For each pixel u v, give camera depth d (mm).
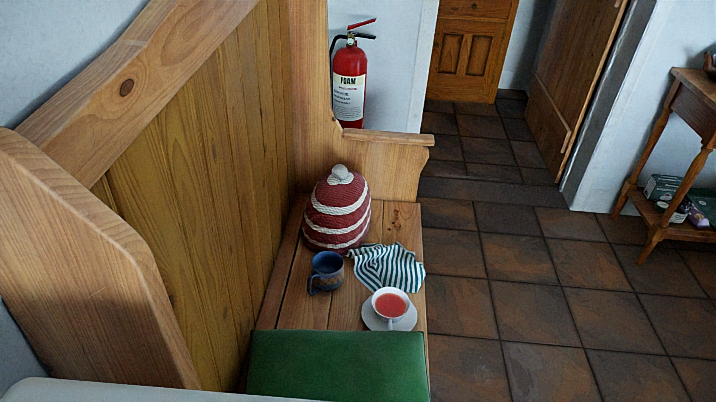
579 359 1702
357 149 1547
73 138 397
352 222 1379
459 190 2504
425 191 2483
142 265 358
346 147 1546
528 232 2255
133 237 355
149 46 513
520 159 2785
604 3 2163
